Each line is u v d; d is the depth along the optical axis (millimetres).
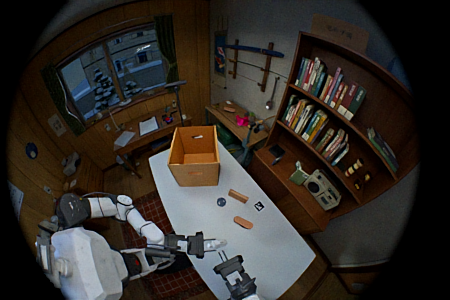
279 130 1007
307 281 620
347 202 481
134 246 1039
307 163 907
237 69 1237
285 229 660
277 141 1142
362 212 398
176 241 351
